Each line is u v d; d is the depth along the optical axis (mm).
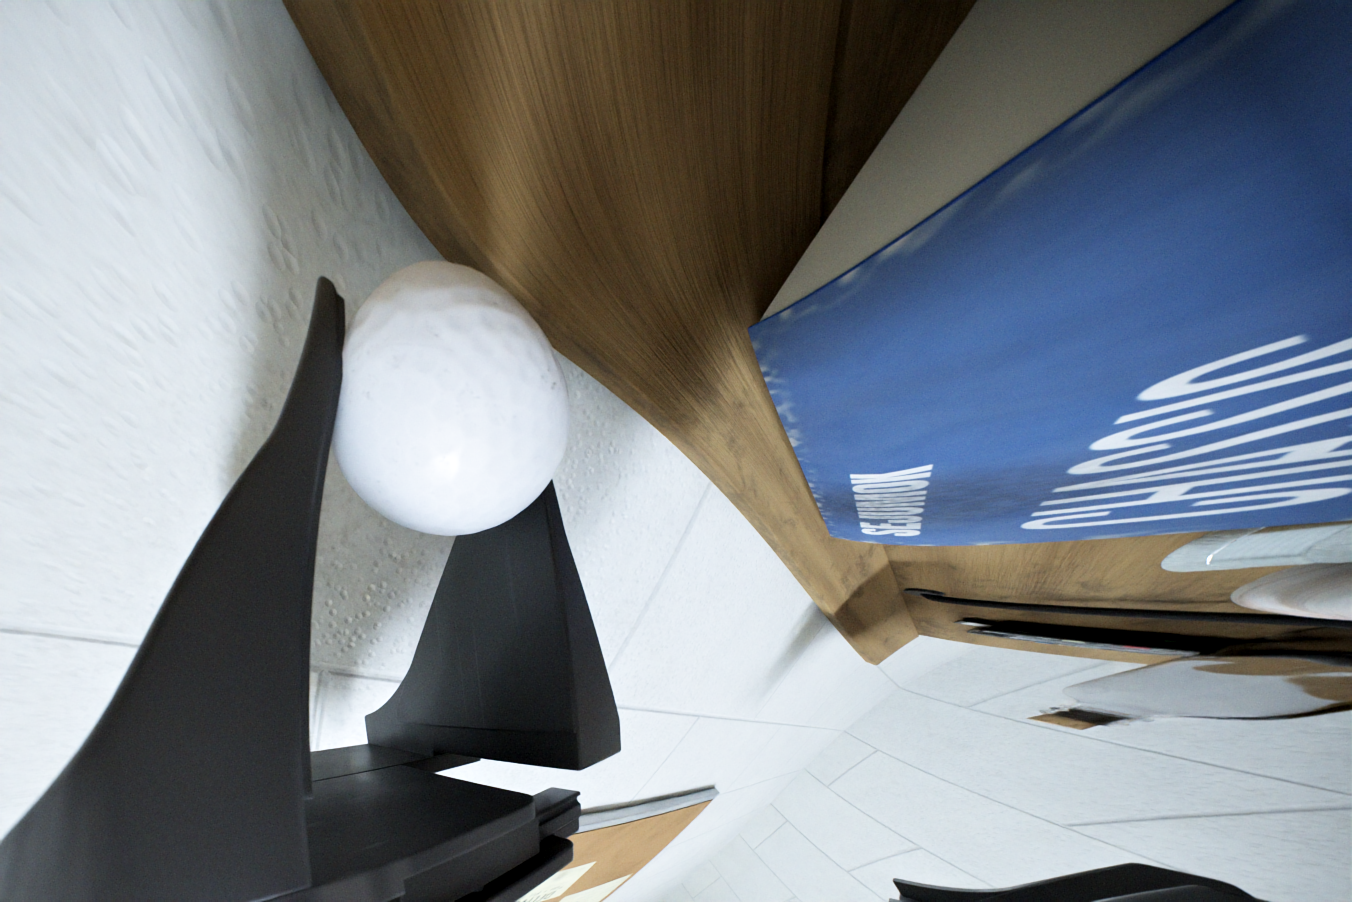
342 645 180
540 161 82
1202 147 77
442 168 77
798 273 96
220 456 112
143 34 80
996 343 96
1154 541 225
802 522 211
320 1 71
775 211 108
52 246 85
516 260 88
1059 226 82
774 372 112
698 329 116
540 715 74
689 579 243
